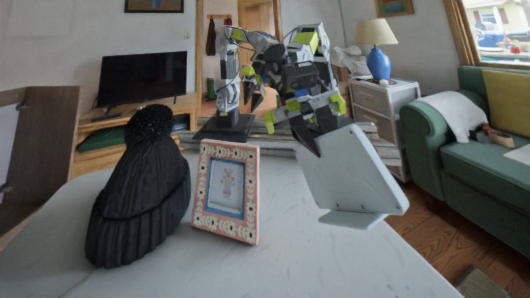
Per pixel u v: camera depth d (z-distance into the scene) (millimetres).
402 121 1168
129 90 1523
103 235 308
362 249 309
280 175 482
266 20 4129
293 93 347
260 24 4056
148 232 322
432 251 858
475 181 859
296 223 357
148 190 348
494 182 805
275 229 347
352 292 258
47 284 283
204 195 371
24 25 1537
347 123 656
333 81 606
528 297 699
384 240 320
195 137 611
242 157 380
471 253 843
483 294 706
